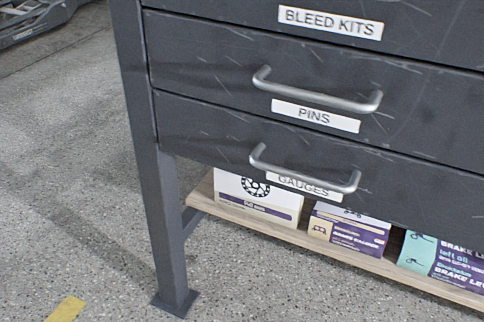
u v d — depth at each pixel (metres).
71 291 0.901
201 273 0.947
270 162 0.527
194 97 0.520
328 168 0.494
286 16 0.408
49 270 0.942
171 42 0.486
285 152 0.508
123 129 1.392
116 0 0.483
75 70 1.719
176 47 0.487
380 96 0.406
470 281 0.673
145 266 0.958
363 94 0.421
